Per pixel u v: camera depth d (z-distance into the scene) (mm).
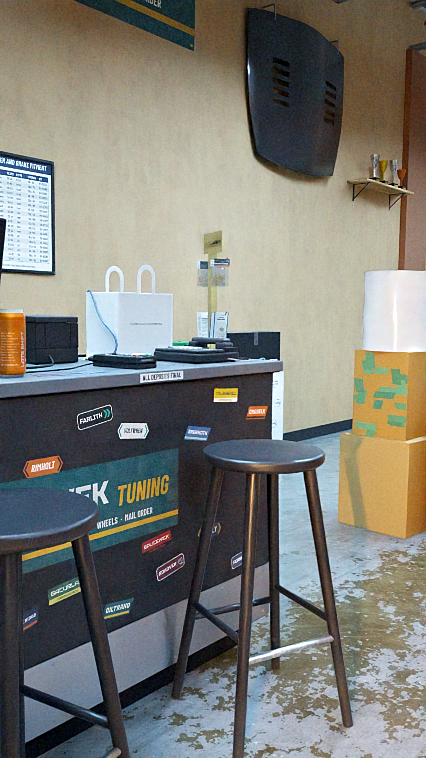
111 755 1356
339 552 3250
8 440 1546
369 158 6596
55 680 1695
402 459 3430
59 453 1654
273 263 5574
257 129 5200
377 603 2683
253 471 1726
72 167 4038
